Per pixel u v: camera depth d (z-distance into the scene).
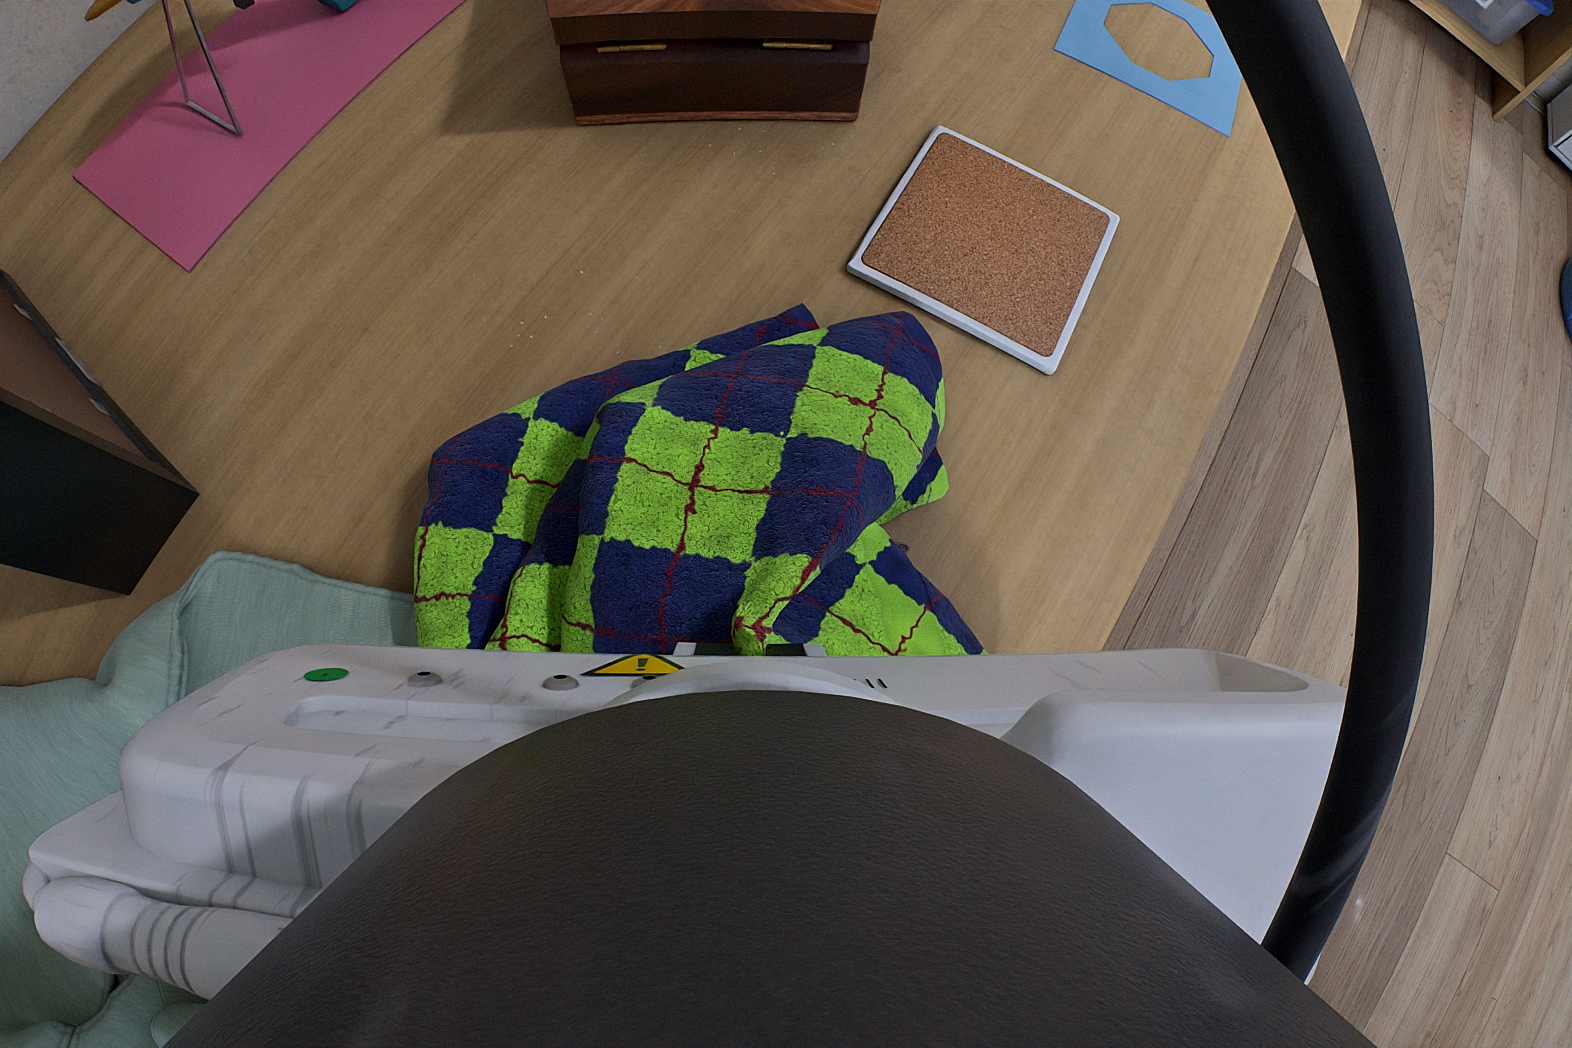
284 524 0.283
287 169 0.324
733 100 0.326
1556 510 1.173
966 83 0.356
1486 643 1.094
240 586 0.271
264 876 0.079
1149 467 0.311
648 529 0.220
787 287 0.320
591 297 0.314
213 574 0.271
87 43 0.334
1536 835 1.013
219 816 0.078
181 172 0.320
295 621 0.267
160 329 0.300
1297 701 0.089
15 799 0.238
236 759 0.083
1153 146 0.355
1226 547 1.101
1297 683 0.106
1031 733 0.087
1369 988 0.944
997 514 0.302
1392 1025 0.928
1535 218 1.372
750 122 0.341
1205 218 0.346
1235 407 1.160
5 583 0.266
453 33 0.348
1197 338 0.328
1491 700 1.070
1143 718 0.084
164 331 0.300
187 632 0.265
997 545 0.299
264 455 0.289
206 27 0.348
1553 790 1.035
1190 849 0.085
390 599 0.269
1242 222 0.348
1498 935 0.967
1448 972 0.951
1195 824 0.085
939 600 0.261
